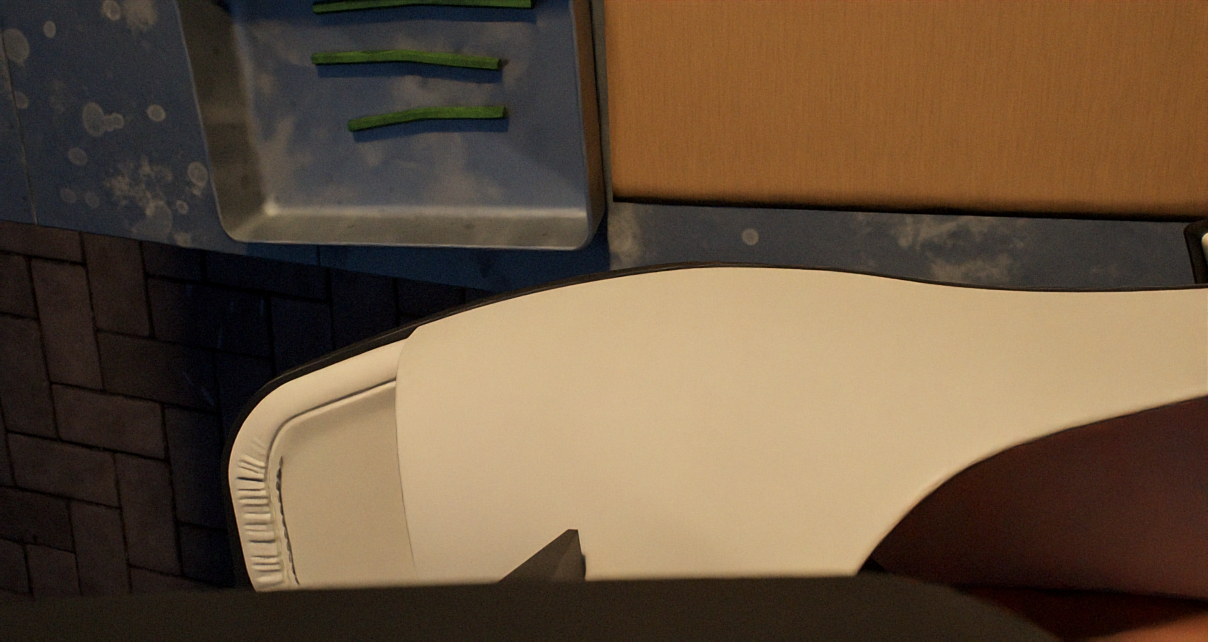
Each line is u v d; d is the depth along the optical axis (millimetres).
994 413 168
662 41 549
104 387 2001
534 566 178
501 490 205
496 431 208
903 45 515
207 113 612
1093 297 202
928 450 166
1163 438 204
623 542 190
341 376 238
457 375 218
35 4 663
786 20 527
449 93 592
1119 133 498
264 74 625
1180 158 494
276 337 1840
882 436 171
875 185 538
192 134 657
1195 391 166
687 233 577
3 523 2187
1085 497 212
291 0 605
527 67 573
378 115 605
